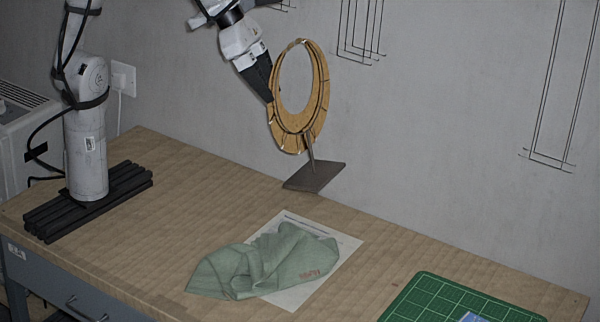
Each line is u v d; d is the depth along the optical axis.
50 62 2.328
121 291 1.618
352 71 1.803
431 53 1.685
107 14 2.128
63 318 2.776
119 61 2.172
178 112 2.129
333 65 1.823
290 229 1.815
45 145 2.207
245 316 1.585
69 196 1.809
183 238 1.789
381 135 1.830
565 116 1.581
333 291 1.671
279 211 1.909
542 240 1.717
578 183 1.621
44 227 1.709
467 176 1.755
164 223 1.832
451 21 1.632
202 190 1.961
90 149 1.739
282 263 1.693
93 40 2.194
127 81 2.171
